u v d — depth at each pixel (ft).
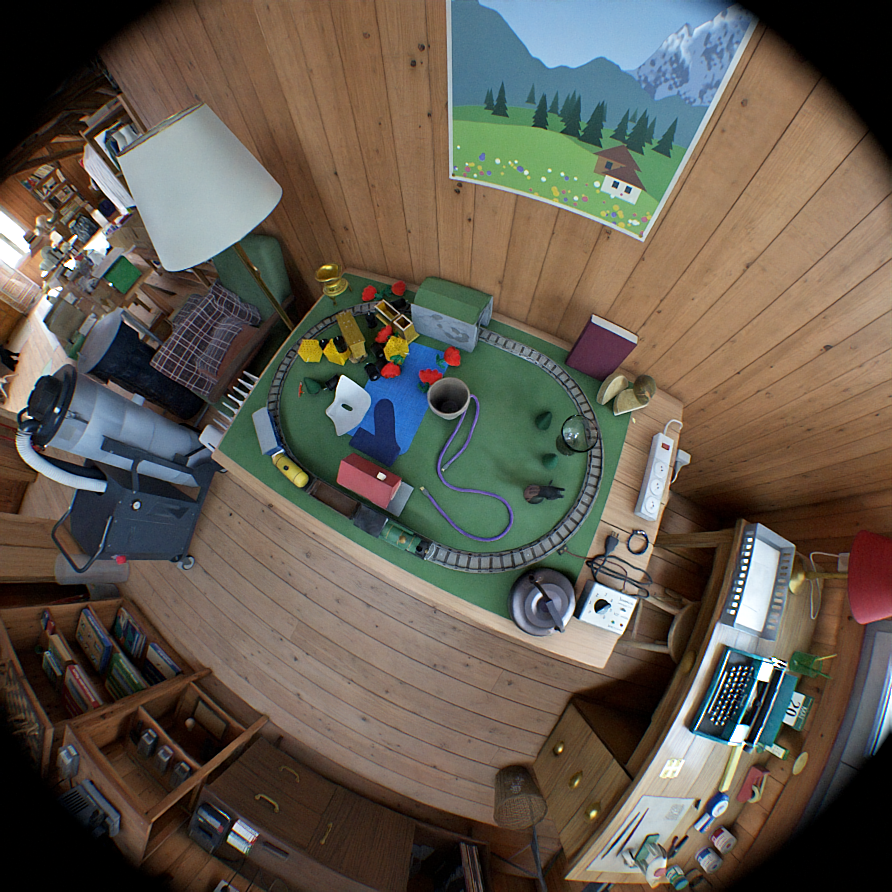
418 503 2.638
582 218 1.799
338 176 2.243
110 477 2.922
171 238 1.365
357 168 2.102
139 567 4.551
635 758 1.928
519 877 2.443
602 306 2.465
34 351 7.374
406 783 3.403
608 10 0.516
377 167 2.041
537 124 1.287
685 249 1.547
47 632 2.100
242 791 2.078
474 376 3.001
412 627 4.363
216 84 1.301
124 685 2.612
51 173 6.523
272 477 2.731
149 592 4.393
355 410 2.886
